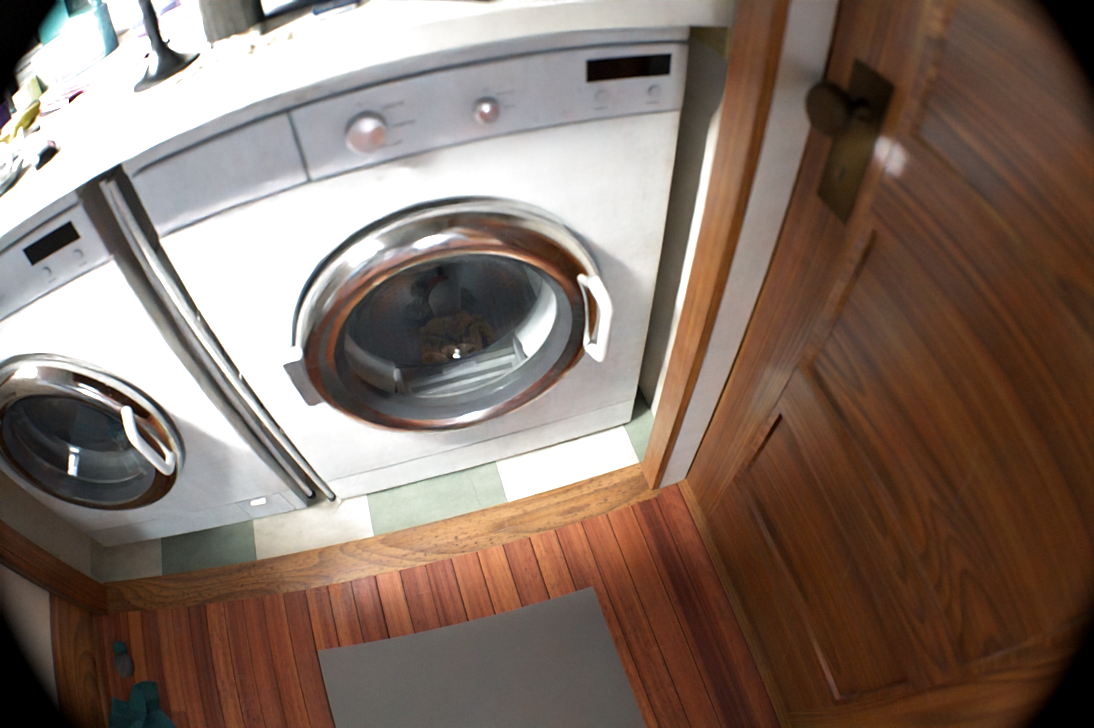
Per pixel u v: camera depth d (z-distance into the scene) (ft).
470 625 3.357
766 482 2.821
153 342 2.165
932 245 1.319
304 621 3.314
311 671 3.091
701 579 3.512
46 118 1.611
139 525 3.317
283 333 2.449
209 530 3.684
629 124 2.169
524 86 1.886
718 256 2.156
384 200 2.102
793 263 2.081
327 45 1.336
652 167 2.387
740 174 1.817
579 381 3.553
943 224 1.249
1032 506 1.073
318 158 1.835
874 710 1.872
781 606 2.781
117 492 2.772
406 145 1.929
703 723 2.888
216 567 3.497
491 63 1.775
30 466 2.244
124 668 2.740
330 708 2.944
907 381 1.617
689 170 2.694
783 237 2.098
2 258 1.395
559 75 1.888
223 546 3.613
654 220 2.653
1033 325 0.992
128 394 2.246
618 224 2.606
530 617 3.393
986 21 0.825
